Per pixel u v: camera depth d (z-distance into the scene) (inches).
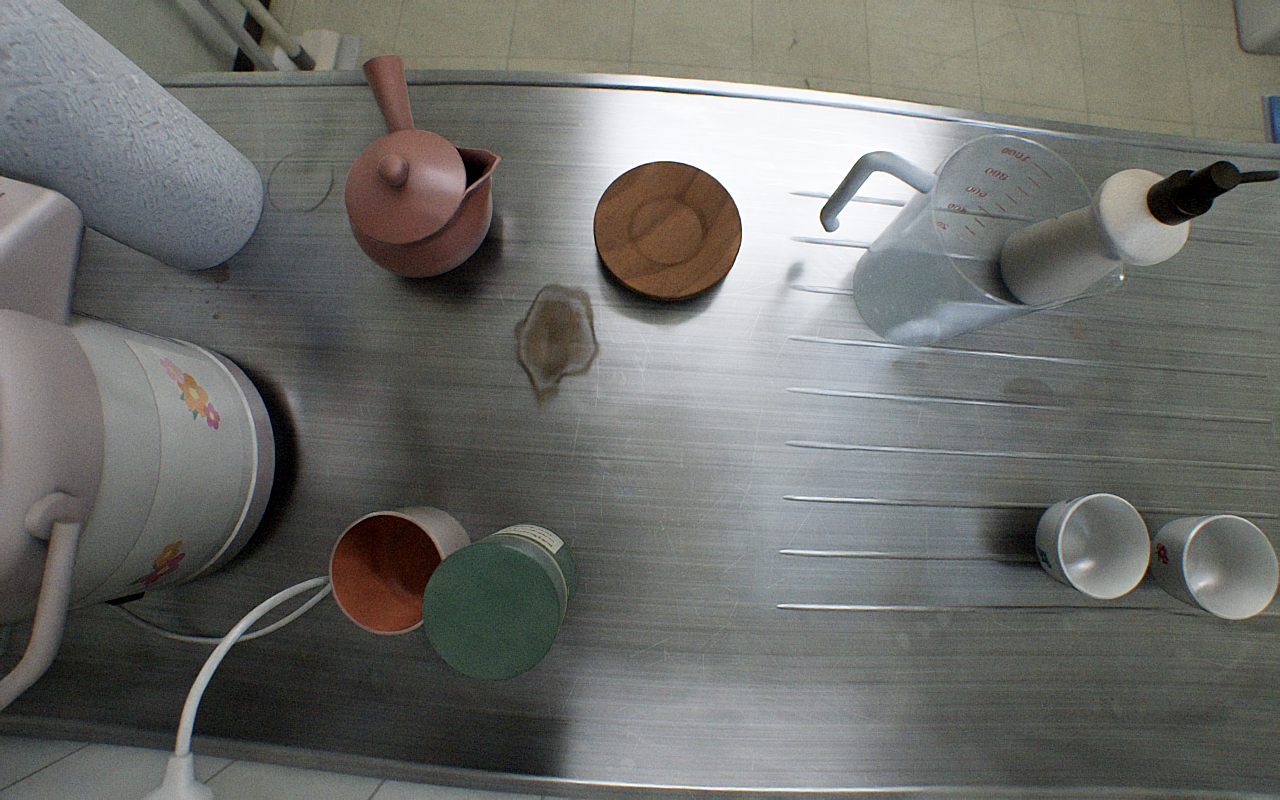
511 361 18.25
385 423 17.99
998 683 17.04
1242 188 19.27
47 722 13.40
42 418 9.55
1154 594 17.40
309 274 18.59
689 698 17.00
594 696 16.99
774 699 17.00
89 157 12.65
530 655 12.13
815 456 17.94
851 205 18.99
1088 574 16.68
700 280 17.63
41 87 11.12
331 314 18.42
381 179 14.82
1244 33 55.35
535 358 18.25
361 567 16.19
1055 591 17.41
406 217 15.45
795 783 13.59
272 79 19.37
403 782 13.27
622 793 13.34
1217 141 19.33
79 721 13.46
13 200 9.99
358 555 16.01
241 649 17.04
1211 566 16.87
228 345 18.28
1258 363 18.42
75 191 13.14
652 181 18.13
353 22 55.46
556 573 13.25
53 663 16.65
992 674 17.08
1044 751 15.26
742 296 18.56
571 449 17.92
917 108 19.34
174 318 18.39
